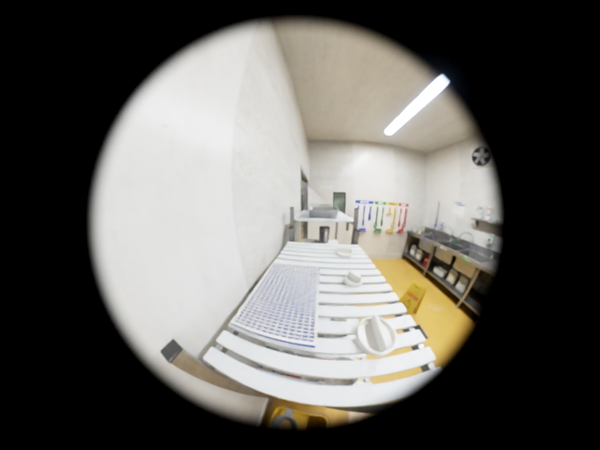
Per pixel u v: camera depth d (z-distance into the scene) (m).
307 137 2.258
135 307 0.053
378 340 0.126
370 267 0.404
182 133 0.121
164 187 0.116
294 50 0.409
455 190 1.111
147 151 0.075
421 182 1.956
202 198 0.198
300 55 0.463
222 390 0.112
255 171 0.403
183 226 0.158
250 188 0.382
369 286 0.301
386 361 0.089
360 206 2.511
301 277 0.369
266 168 0.492
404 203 2.205
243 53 0.146
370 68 0.469
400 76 0.415
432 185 1.753
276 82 0.438
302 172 1.705
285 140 0.741
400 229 2.303
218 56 0.093
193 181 0.171
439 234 1.585
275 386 0.078
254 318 0.205
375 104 0.967
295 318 0.211
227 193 0.274
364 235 2.644
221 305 0.232
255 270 0.428
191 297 0.155
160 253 0.112
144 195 0.086
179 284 0.137
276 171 0.619
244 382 0.077
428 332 0.571
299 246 0.661
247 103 0.270
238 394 0.149
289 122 0.808
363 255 0.510
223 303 0.240
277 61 0.373
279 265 0.443
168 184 0.122
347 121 1.524
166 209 0.124
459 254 0.792
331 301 0.267
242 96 0.236
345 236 2.564
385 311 0.198
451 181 1.178
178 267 0.141
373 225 2.527
